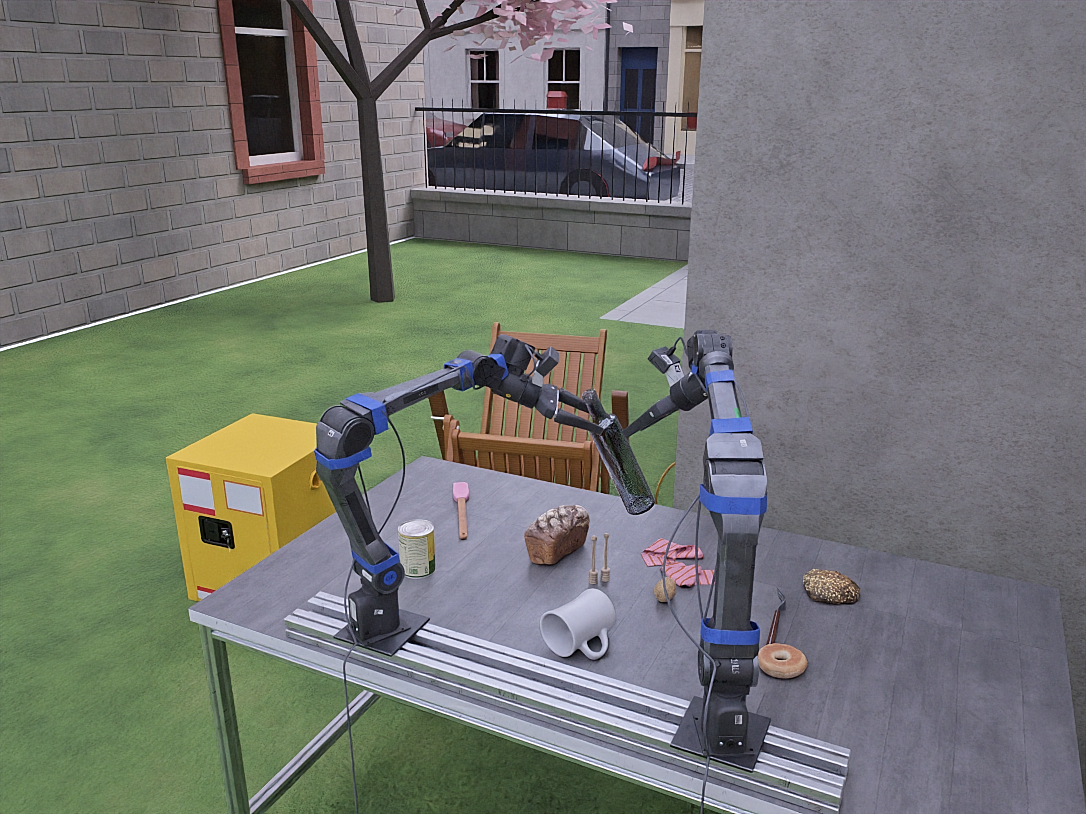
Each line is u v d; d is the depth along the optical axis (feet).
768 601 5.915
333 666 5.351
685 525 6.916
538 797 7.622
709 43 6.547
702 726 4.489
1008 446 6.551
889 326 6.641
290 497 9.751
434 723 8.489
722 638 4.247
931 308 6.474
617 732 4.595
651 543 6.646
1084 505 6.456
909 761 4.532
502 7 22.663
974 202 6.136
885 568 6.321
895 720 4.822
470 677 4.943
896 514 7.078
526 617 5.727
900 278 6.500
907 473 6.936
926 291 6.452
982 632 5.594
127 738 8.278
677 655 5.357
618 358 19.582
